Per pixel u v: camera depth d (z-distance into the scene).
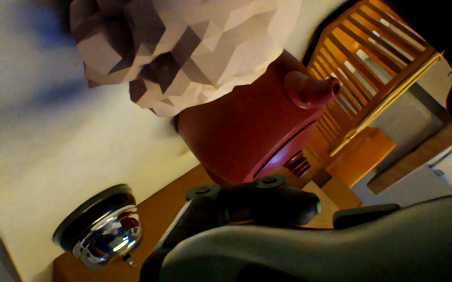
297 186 0.435
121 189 0.283
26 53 0.128
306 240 0.078
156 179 0.343
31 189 0.200
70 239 0.265
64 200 0.240
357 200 0.446
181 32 0.102
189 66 0.109
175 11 0.097
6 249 0.241
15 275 0.339
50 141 0.178
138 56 0.109
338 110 0.366
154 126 0.249
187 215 0.126
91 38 0.109
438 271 0.057
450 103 0.209
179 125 0.256
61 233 0.266
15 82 0.134
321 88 0.216
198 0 0.099
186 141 0.258
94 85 0.126
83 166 0.222
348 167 0.562
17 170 0.177
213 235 0.092
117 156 0.244
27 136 0.163
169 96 0.125
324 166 0.587
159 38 0.103
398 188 1.772
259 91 0.224
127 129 0.224
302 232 0.082
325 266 0.070
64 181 0.219
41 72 0.139
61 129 0.177
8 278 1.746
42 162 0.187
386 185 0.735
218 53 0.107
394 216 0.068
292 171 0.256
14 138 0.158
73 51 0.142
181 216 0.127
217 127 0.230
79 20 0.114
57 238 0.269
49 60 0.137
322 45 0.330
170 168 0.347
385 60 0.301
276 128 0.224
